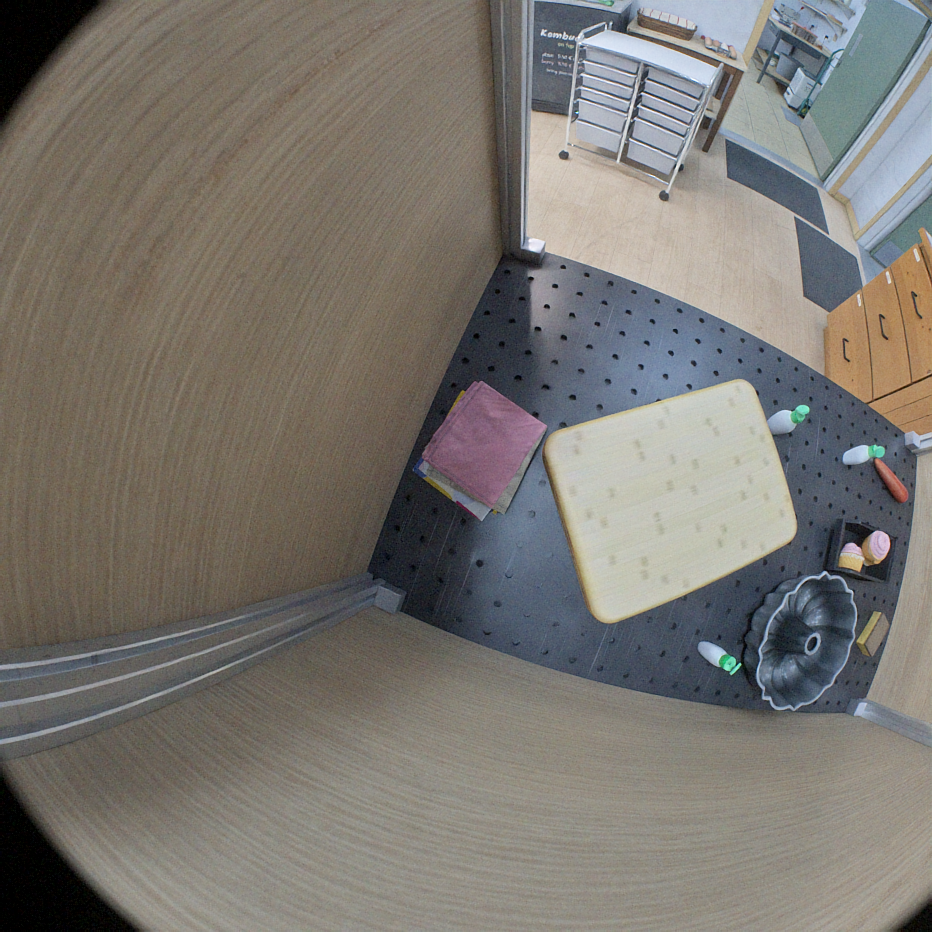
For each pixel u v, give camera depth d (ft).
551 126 5.919
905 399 2.775
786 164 6.021
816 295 5.166
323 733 0.684
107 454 0.376
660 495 1.771
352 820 0.443
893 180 3.778
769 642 1.778
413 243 1.204
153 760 0.275
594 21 3.455
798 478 2.022
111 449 0.383
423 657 1.430
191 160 0.322
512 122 1.271
